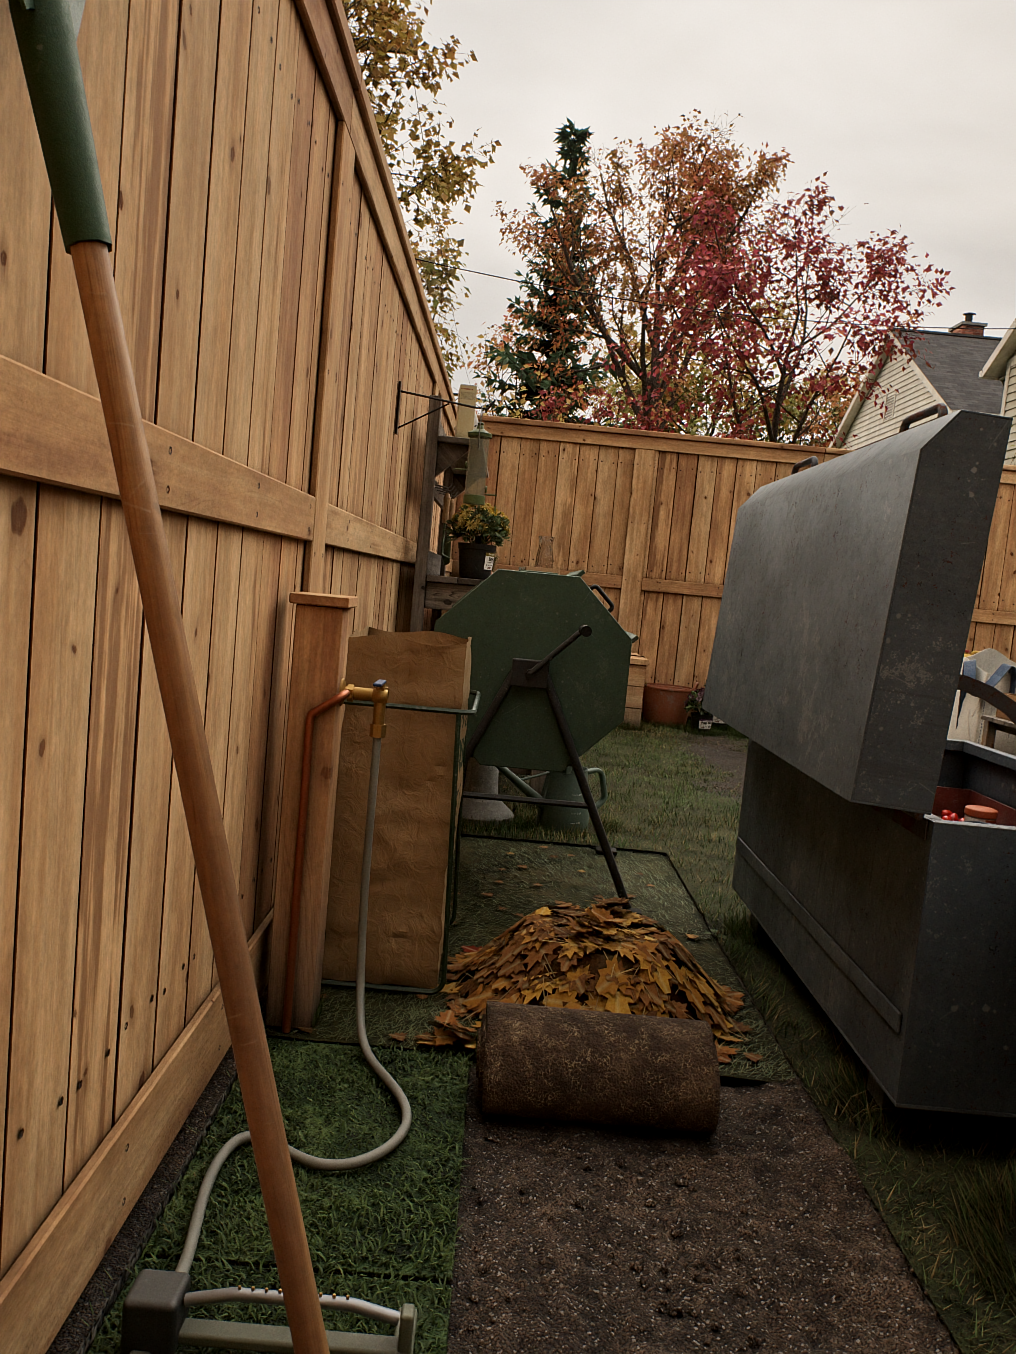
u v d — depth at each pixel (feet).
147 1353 3.608
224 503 4.644
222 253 4.448
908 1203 4.925
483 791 12.113
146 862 4.191
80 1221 3.672
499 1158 5.293
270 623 6.038
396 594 12.778
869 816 6.199
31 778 3.078
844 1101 5.951
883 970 5.772
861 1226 4.885
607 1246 4.646
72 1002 3.569
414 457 13.426
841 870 6.594
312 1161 4.881
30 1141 3.315
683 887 10.289
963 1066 5.421
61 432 2.933
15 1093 3.170
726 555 23.961
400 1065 6.016
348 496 8.400
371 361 8.981
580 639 9.116
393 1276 4.216
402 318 10.847
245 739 5.671
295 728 6.177
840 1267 4.580
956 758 9.298
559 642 9.119
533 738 9.200
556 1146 5.474
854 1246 4.725
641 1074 5.529
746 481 23.758
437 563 15.547
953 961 5.368
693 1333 4.140
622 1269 4.487
